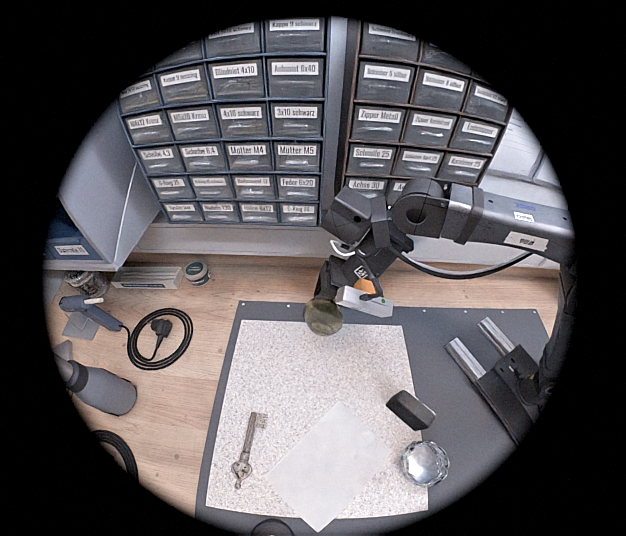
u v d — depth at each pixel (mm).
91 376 367
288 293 675
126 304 642
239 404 486
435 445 404
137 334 578
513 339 580
